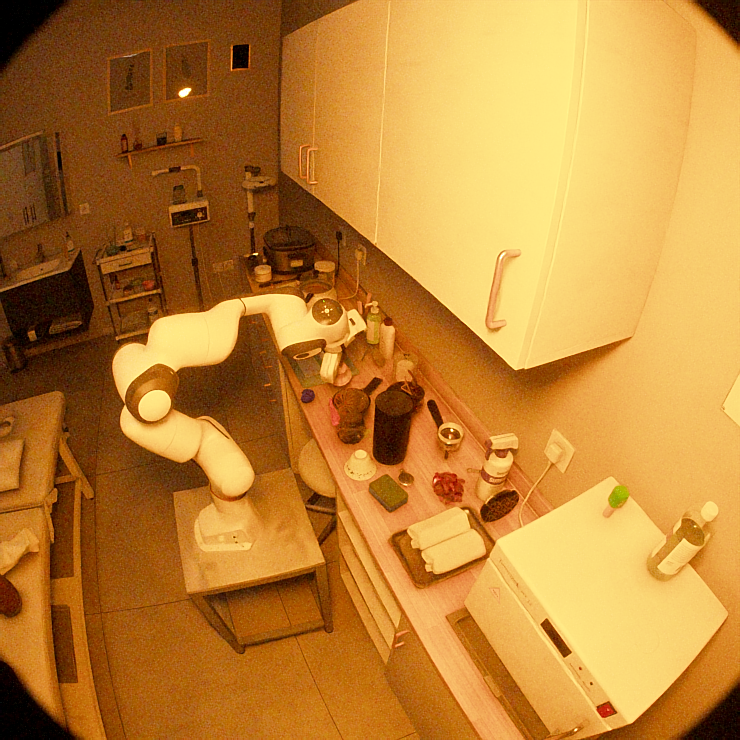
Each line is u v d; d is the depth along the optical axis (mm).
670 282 624
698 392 606
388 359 1641
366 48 777
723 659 500
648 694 406
